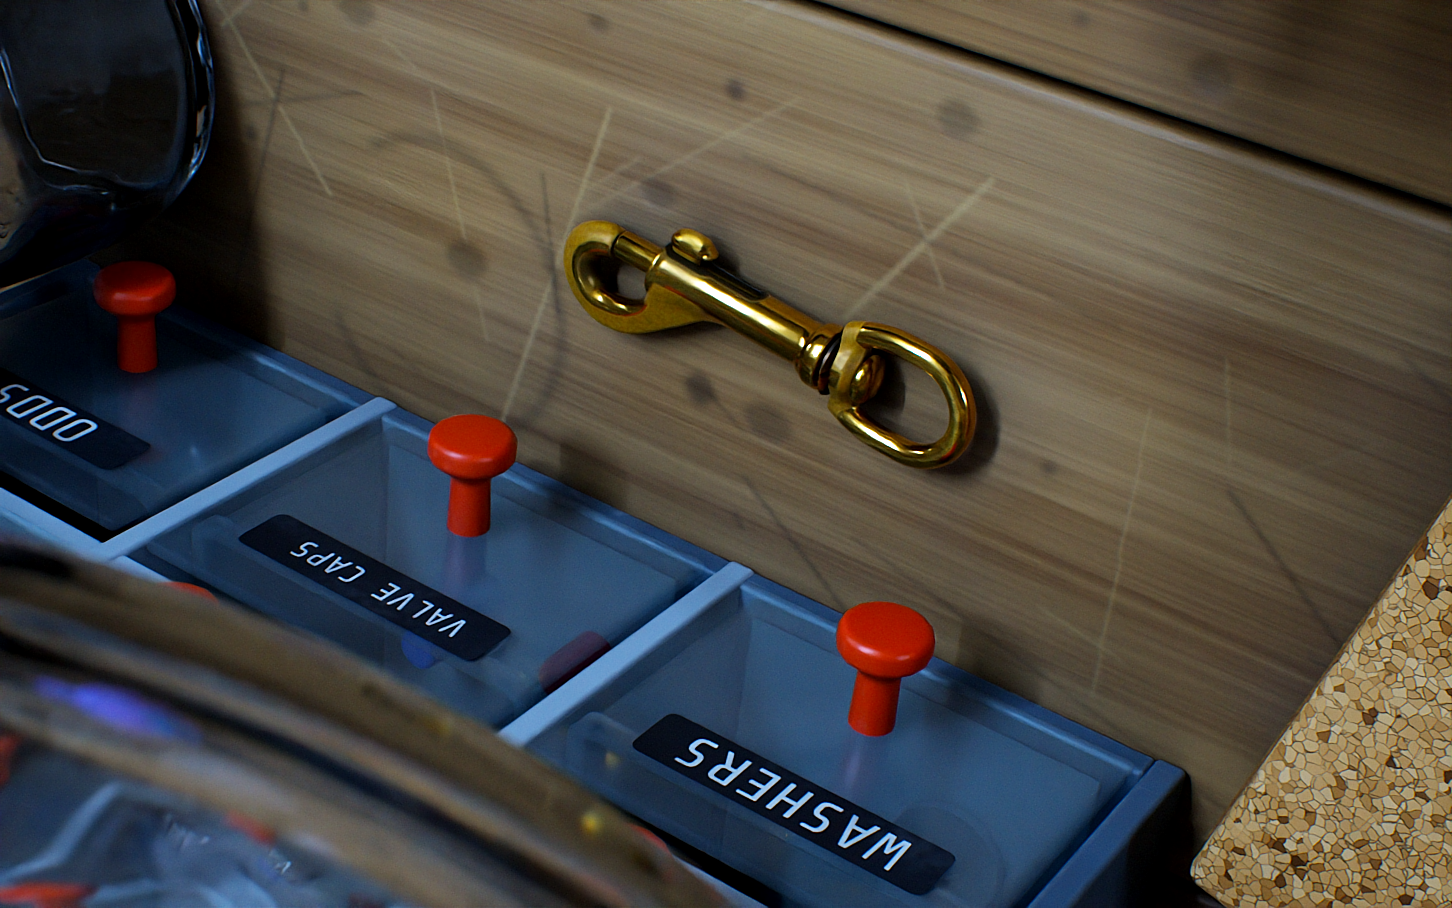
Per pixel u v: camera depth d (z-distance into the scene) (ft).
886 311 1.285
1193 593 1.238
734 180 1.312
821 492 1.366
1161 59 1.125
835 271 1.295
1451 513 1.026
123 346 1.537
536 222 1.416
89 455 1.447
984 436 1.279
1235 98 1.110
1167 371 1.192
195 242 1.620
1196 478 1.208
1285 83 1.091
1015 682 1.336
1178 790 1.281
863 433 1.295
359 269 1.529
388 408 1.549
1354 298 1.113
